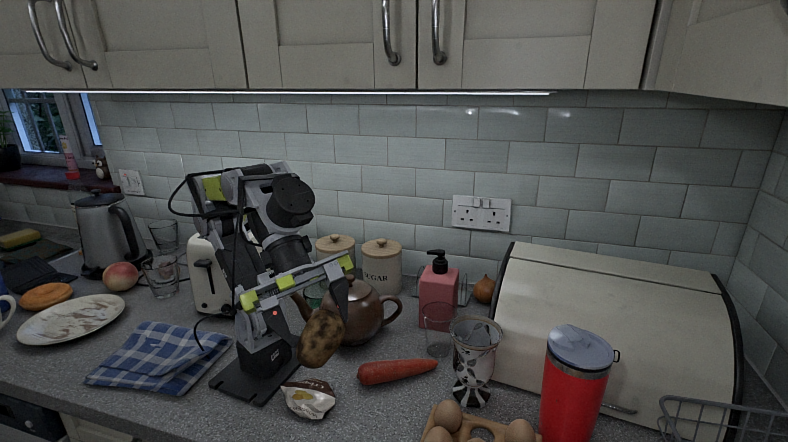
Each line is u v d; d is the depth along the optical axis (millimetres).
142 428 649
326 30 637
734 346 595
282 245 551
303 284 560
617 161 858
